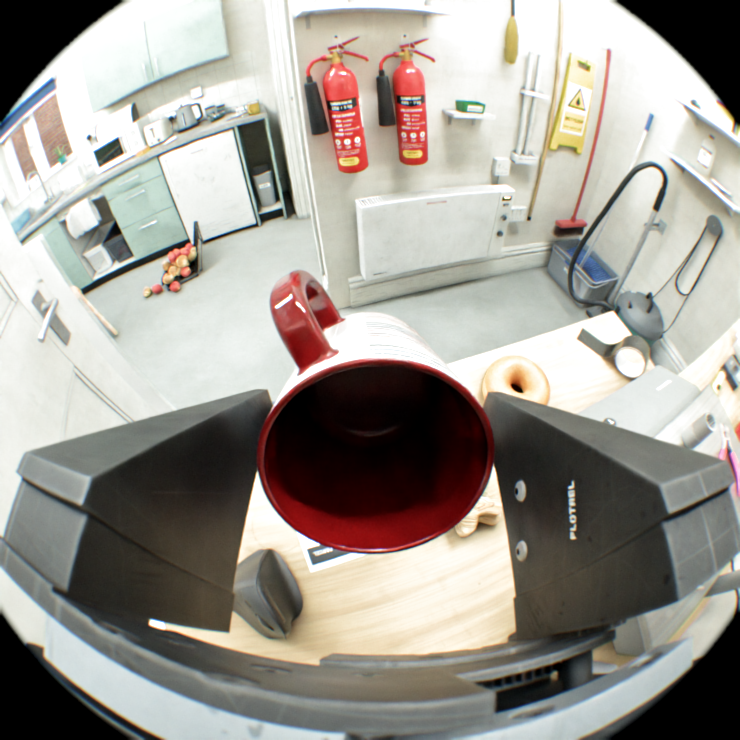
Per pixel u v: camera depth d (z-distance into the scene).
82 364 0.605
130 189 1.655
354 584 0.301
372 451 0.190
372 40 0.719
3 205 1.252
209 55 1.280
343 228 1.382
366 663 0.050
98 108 1.165
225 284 1.966
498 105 1.023
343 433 0.198
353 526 0.129
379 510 0.141
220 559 0.073
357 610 0.284
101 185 1.500
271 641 0.259
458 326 1.678
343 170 1.069
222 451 0.082
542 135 1.175
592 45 0.685
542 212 1.602
